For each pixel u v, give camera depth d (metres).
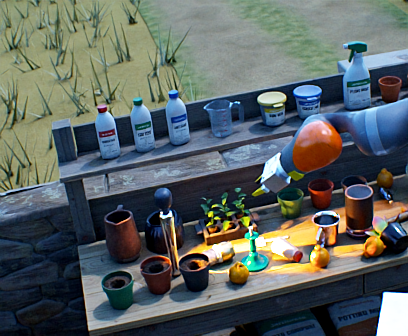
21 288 3.270
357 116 2.150
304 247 2.825
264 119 2.895
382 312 2.564
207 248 2.900
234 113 2.966
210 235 2.902
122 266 2.864
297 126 2.877
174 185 3.054
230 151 3.396
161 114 2.908
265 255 2.814
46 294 3.318
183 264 2.680
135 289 2.730
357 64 2.867
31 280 3.263
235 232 2.909
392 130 2.085
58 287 3.306
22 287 3.268
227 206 3.145
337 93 3.016
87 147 2.907
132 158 2.816
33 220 3.143
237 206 3.155
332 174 3.178
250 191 3.135
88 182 3.266
